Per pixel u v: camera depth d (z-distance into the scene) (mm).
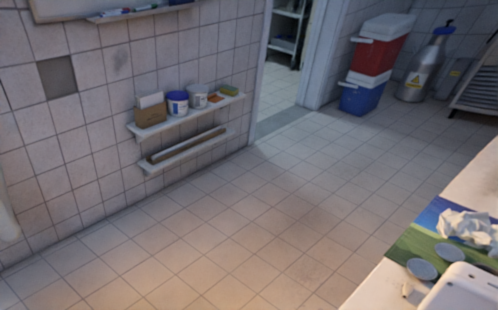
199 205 2187
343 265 1872
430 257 637
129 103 1768
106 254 1860
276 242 1977
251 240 1981
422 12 3495
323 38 2851
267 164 2553
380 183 2435
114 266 1803
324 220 2129
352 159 2647
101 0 1410
